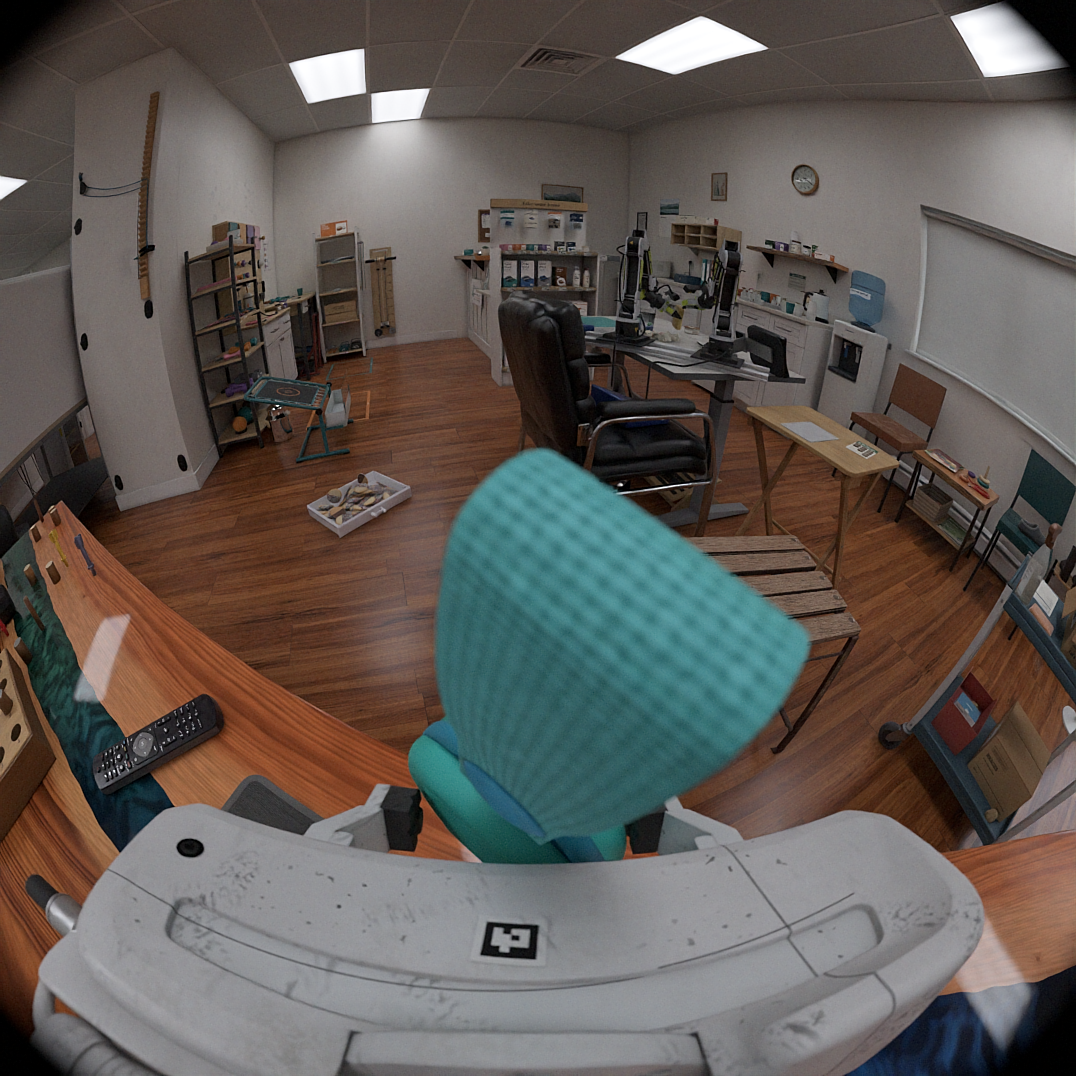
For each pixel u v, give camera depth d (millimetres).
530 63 2108
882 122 1207
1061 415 972
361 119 3089
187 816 75
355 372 4136
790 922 53
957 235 1270
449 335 5265
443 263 4714
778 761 1041
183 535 1877
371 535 1897
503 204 2899
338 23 986
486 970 51
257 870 66
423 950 55
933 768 876
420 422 2944
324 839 94
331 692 1239
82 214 912
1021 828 362
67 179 1019
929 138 947
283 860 73
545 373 1222
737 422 3113
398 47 1548
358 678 1292
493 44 1699
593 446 1298
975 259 1226
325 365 4508
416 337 5151
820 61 989
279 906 57
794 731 984
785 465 1561
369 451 2586
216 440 2537
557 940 60
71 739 262
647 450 1470
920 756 931
